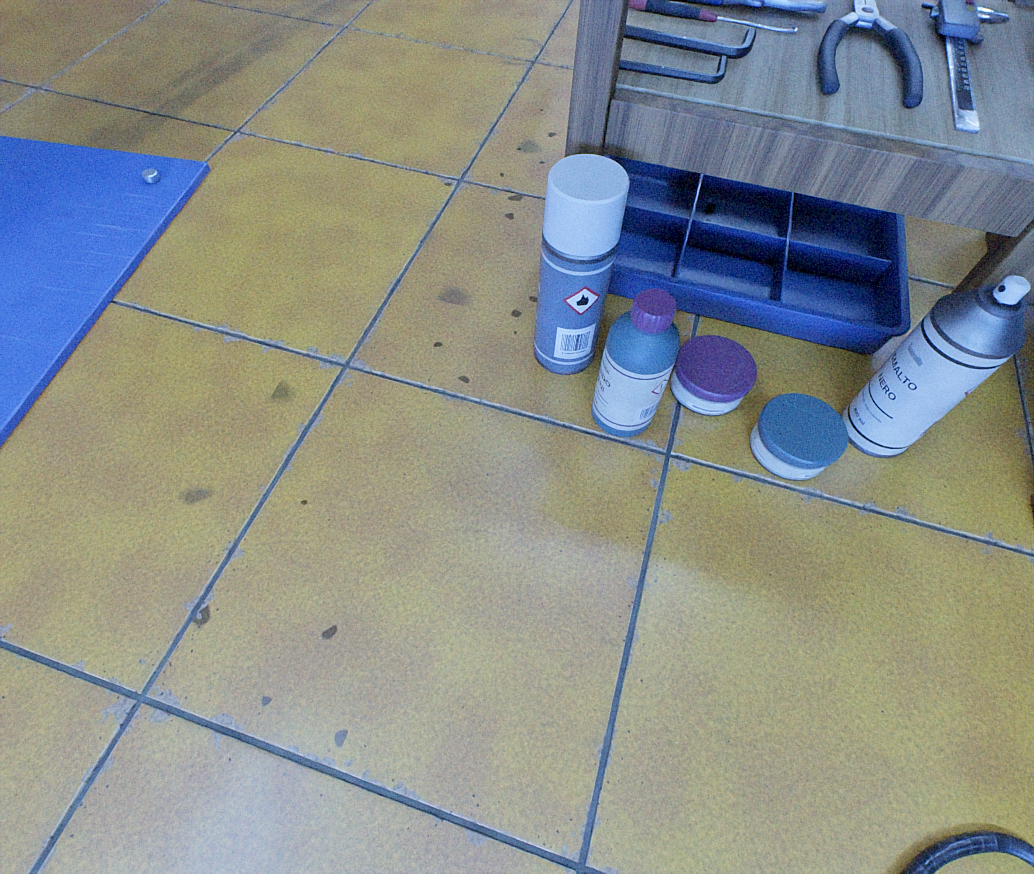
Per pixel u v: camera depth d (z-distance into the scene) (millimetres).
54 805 400
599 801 410
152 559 495
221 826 396
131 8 1028
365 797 407
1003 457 570
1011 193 423
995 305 436
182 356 613
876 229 734
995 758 429
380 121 857
